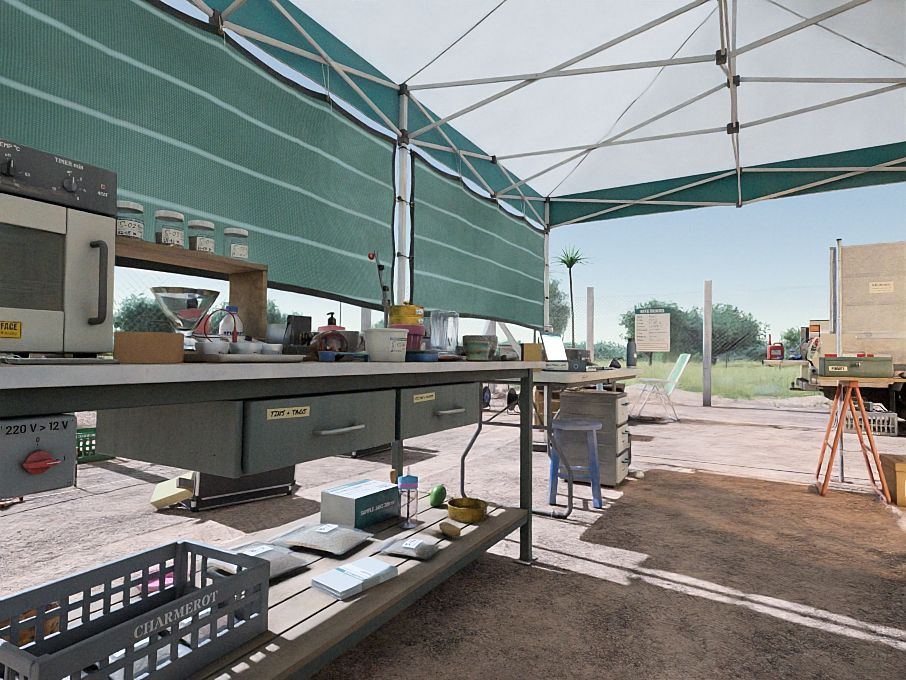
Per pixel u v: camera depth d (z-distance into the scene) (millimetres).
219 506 2819
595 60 3180
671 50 3380
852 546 2364
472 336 1865
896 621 1699
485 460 4156
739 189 3783
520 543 2122
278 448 992
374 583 1395
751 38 3240
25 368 631
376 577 1401
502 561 2114
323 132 2242
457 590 1850
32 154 934
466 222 3335
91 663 853
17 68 1327
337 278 2325
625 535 2445
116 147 1514
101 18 1502
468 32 2609
